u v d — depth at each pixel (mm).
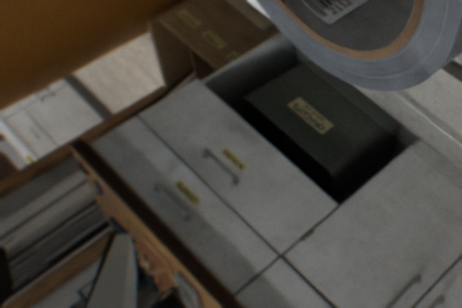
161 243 1529
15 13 1923
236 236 1583
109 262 160
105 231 2142
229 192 1657
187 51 2534
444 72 278
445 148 310
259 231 1599
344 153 1827
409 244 1626
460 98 280
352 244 1607
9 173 5028
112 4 2159
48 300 2040
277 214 1634
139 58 3747
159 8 2358
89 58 2301
